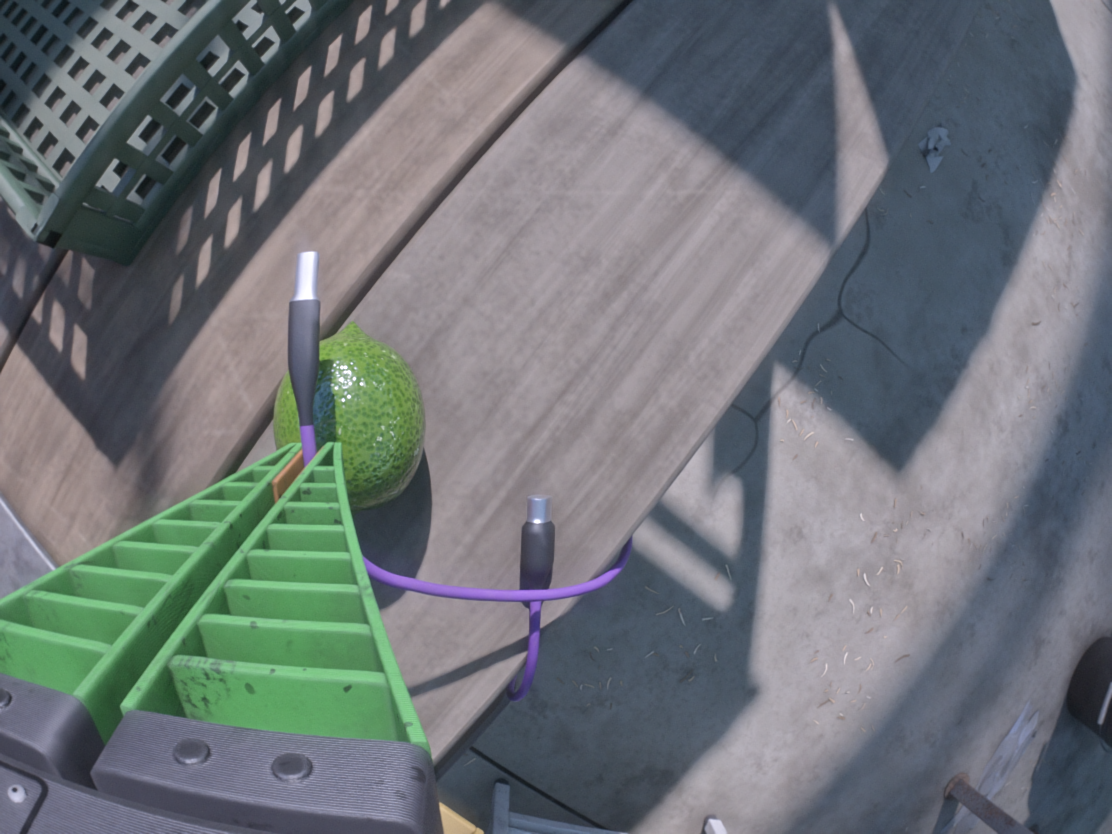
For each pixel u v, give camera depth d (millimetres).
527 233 252
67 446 246
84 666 79
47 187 230
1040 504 1104
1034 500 1104
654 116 255
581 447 250
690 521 1089
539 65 255
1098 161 1136
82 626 91
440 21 255
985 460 1104
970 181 1121
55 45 251
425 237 251
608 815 1070
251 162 251
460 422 249
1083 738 1092
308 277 178
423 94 253
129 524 246
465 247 251
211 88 218
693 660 1082
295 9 251
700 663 1082
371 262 251
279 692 80
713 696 1081
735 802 1075
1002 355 1111
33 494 245
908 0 260
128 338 248
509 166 253
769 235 254
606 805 1071
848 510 1095
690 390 251
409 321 250
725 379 252
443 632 247
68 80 245
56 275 248
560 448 250
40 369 246
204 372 248
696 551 1088
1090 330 1120
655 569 1085
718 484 1092
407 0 255
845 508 1095
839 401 1100
